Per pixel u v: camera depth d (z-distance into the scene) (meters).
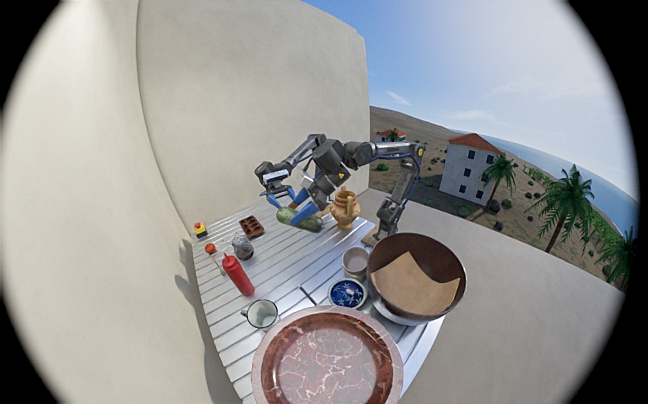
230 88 0.915
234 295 0.480
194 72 0.693
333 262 0.604
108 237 0.173
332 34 1.239
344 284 0.480
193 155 0.921
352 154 0.400
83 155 0.121
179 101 0.715
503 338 0.416
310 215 0.417
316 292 0.490
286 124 1.358
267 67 1.019
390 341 0.228
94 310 0.069
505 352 0.329
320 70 1.357
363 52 1.651
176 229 0.756
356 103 1.904
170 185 0.861
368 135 2.328
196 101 0.794
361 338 0.286
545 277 0.525
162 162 0.777
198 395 0.137
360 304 0.391
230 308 0.432
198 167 0.974
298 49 1.105
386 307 0.303
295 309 0.437
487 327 0.552
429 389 0.393
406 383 0.197
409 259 0.498
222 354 0.289
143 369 0.085
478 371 0.342
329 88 1.524
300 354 0.269
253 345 0.326
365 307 0.418
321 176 0.415
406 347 0.280
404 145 0.458
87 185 0.133
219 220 0.955
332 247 0.681
